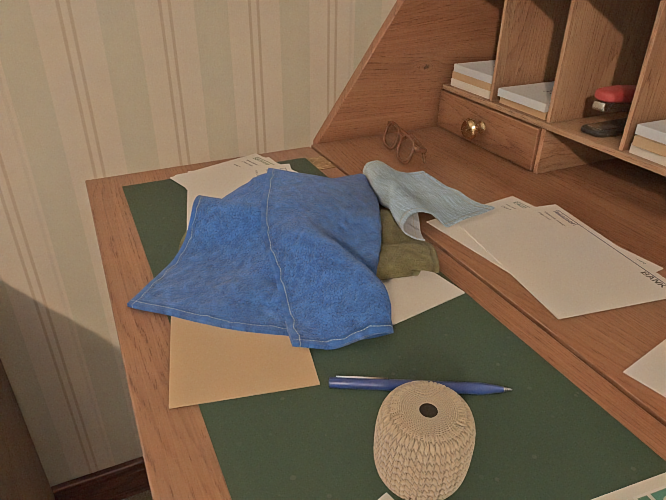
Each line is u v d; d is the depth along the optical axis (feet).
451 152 2.879
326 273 1.623
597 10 2.327
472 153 2.869
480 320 1.637
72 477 3.621
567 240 2.051
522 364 1.471
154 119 2.777
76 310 3.081
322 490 1.136
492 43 3.161
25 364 3.101
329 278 1.614
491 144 2.858
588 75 2.481
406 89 3.060
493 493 1.132
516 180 2.563
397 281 1.807
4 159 2.569
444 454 1.009
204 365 1.453
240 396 1.360
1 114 2.478
